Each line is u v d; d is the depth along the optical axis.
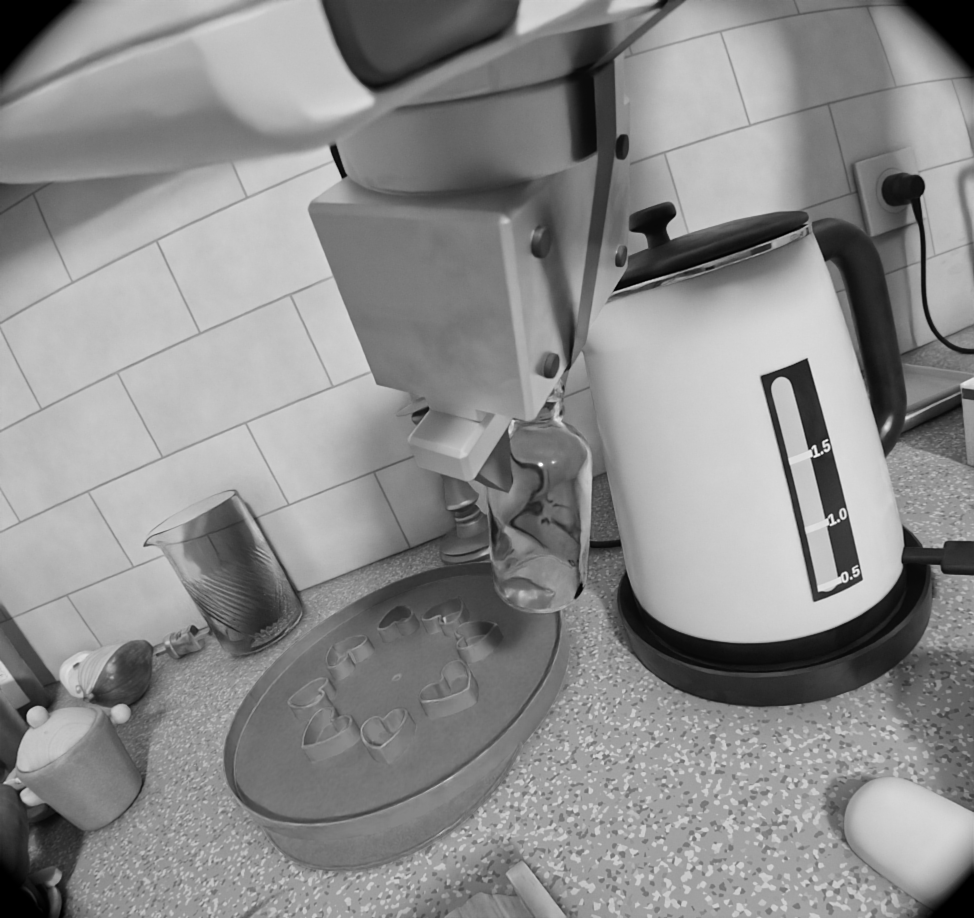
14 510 0.560
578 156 0.097
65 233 0.488
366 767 0.319
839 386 0.230
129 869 0.296
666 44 0.492
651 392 0.244
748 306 0.217
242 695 0.452
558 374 0.133
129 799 0.354
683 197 0.537
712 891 0.190
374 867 0.254
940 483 0.363
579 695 0.317
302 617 0.555
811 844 0.191
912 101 0.524
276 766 0.347
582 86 0.089
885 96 0.521
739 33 0.493
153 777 0.381
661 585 0.285
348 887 0.247
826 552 0.238
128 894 0.276
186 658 0.561
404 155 0.094
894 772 0.202
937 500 0.348
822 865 0.181
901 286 0.584
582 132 0.095
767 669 0.264
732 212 0.545
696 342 0.226
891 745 0.213
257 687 0.432
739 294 0.217
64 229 0.487
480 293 0.104
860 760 0.214
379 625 0.451
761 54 0.501
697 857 0.205
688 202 0.539
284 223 0.510
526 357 0.113
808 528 0.236
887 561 0.250
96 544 0.581
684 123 0.516
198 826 0.318
